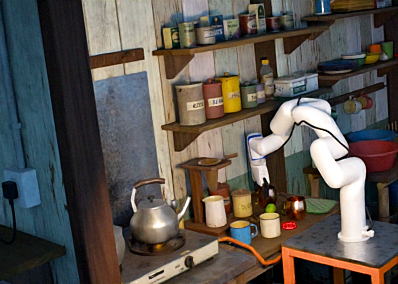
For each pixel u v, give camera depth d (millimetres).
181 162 2871
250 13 3089
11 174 1416
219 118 2766
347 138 3759
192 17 2860
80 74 1292
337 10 3564
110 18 2526
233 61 3084
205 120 2717
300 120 2434
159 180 2352
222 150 3068
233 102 2874
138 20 2632
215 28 2832
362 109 3861
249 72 3177
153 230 2291
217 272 2288
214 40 2685
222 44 2660
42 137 1360
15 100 1410
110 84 2543
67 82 1270
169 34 2643
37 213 1453
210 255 2375
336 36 3747
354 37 3900
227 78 2845
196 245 2350
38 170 1404
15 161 1474
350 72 3460
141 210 2329
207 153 2992
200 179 2773
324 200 2922
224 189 2913
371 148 3551
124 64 2598
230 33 2906
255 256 2398
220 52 3012
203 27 2732
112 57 2514
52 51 1254
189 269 2343
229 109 2878
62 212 1369
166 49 2694
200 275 2279
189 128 2633
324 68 3468
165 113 2783
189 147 2902
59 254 1377
